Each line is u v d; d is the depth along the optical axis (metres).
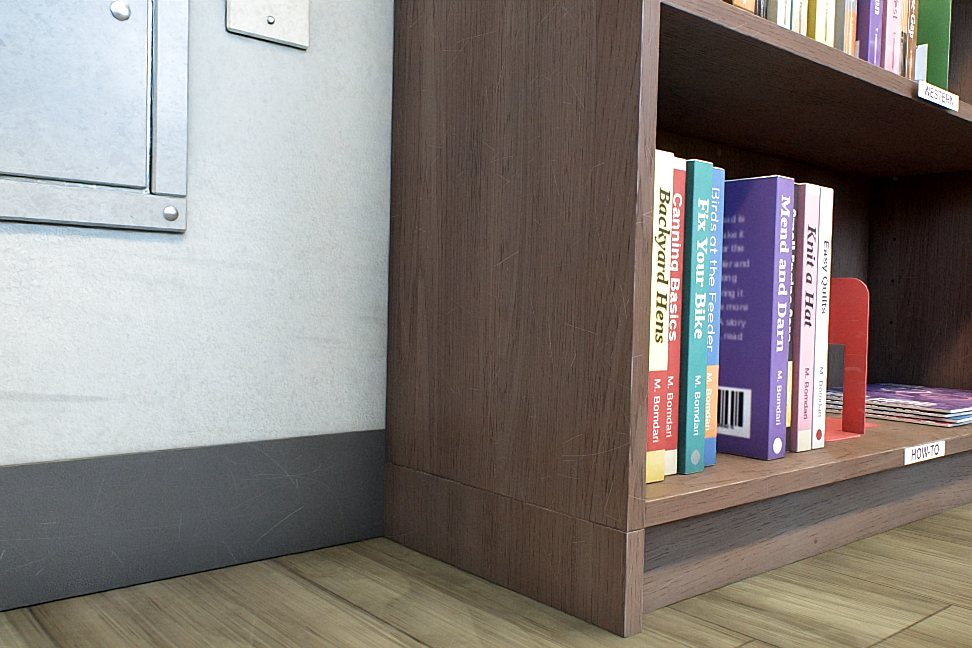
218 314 0.671
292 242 0.711
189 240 0.654
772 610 0.616
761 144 1.060
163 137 0.632
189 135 0.652
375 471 0.769
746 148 1.089
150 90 0.631
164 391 0.646
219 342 0.673
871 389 1.185
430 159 0.723
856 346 0.890
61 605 0.593
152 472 0.640
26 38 0.573
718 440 0.764
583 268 0.586
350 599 0.616
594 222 0.579
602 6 0.574
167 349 0.646
